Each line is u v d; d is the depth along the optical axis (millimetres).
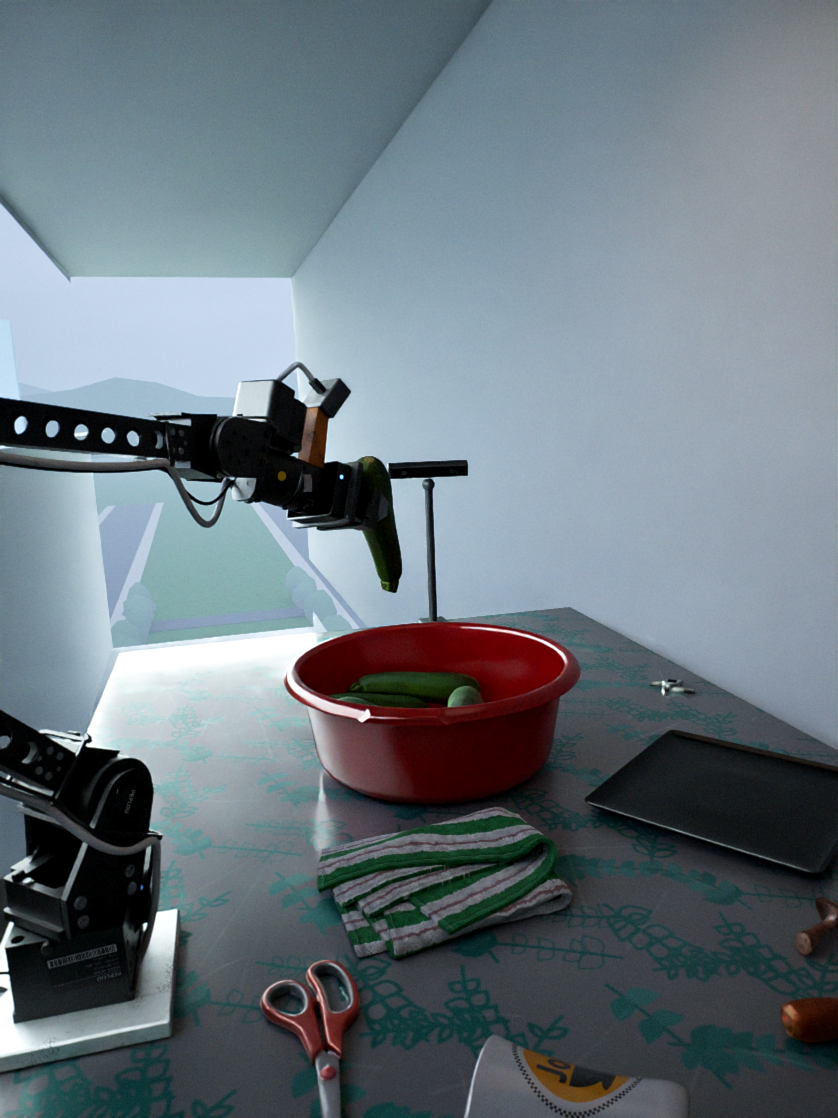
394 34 2338
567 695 1321
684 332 1471
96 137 3090
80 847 688
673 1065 580
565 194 1865
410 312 3204
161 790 1040
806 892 775
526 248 2098
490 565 2570
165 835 927
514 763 971
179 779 1069
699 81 1368
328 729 986
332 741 988
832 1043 594
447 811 957
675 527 1553
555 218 1925
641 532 1674
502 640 1222
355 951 708
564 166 1858
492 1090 465
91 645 5396
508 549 2407
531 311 2102
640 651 1537
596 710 1252
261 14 2191
